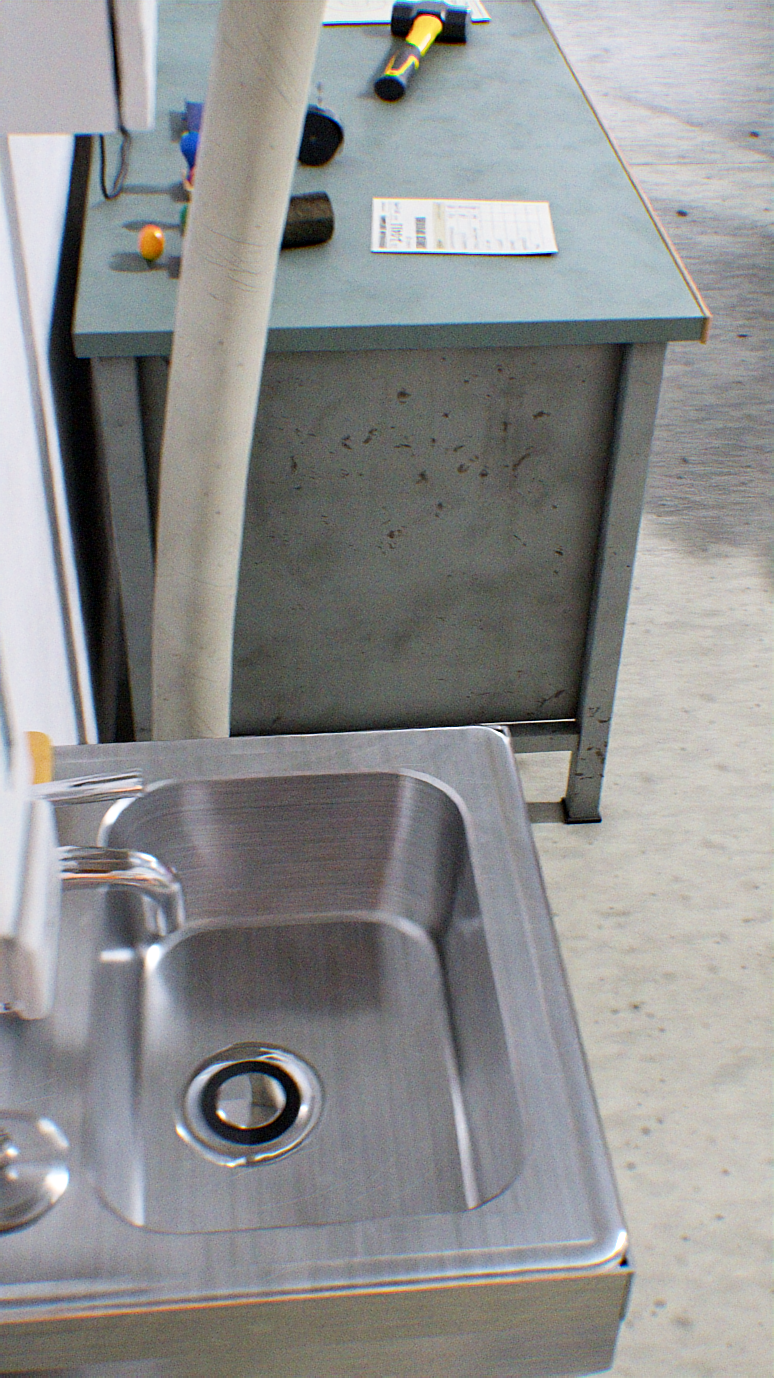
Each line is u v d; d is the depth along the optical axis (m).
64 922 0.927
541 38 2.437
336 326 1.703
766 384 3.223
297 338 1.707
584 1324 0.794
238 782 1.028
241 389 1.570
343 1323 0.771
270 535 1.932
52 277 1.794
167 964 1.063
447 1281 0.759
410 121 2.162
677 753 2.361
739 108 4.416
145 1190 0.932
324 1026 1.026
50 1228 0.776
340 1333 0.776
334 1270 0.761
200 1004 1.038
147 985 1.048
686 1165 1.822
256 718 2.114
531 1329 0.796
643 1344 1.656
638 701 2.451
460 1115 0.975
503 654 2.086
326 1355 0.793
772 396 3.186
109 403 1.757
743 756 2.359
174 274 1.789
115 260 1.813
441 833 1.040
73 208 2.093
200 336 1.527
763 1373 1.635
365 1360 0.800
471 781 1.027
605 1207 0.790
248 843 1.057
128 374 1.737
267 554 1.949
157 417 1.815
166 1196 0.930
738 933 2.093
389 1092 0.988
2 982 0.667
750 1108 1.883
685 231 3.783
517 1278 0.762
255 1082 0.988
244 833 1.052
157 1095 0.983
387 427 1.852
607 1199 0.793
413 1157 0.953
